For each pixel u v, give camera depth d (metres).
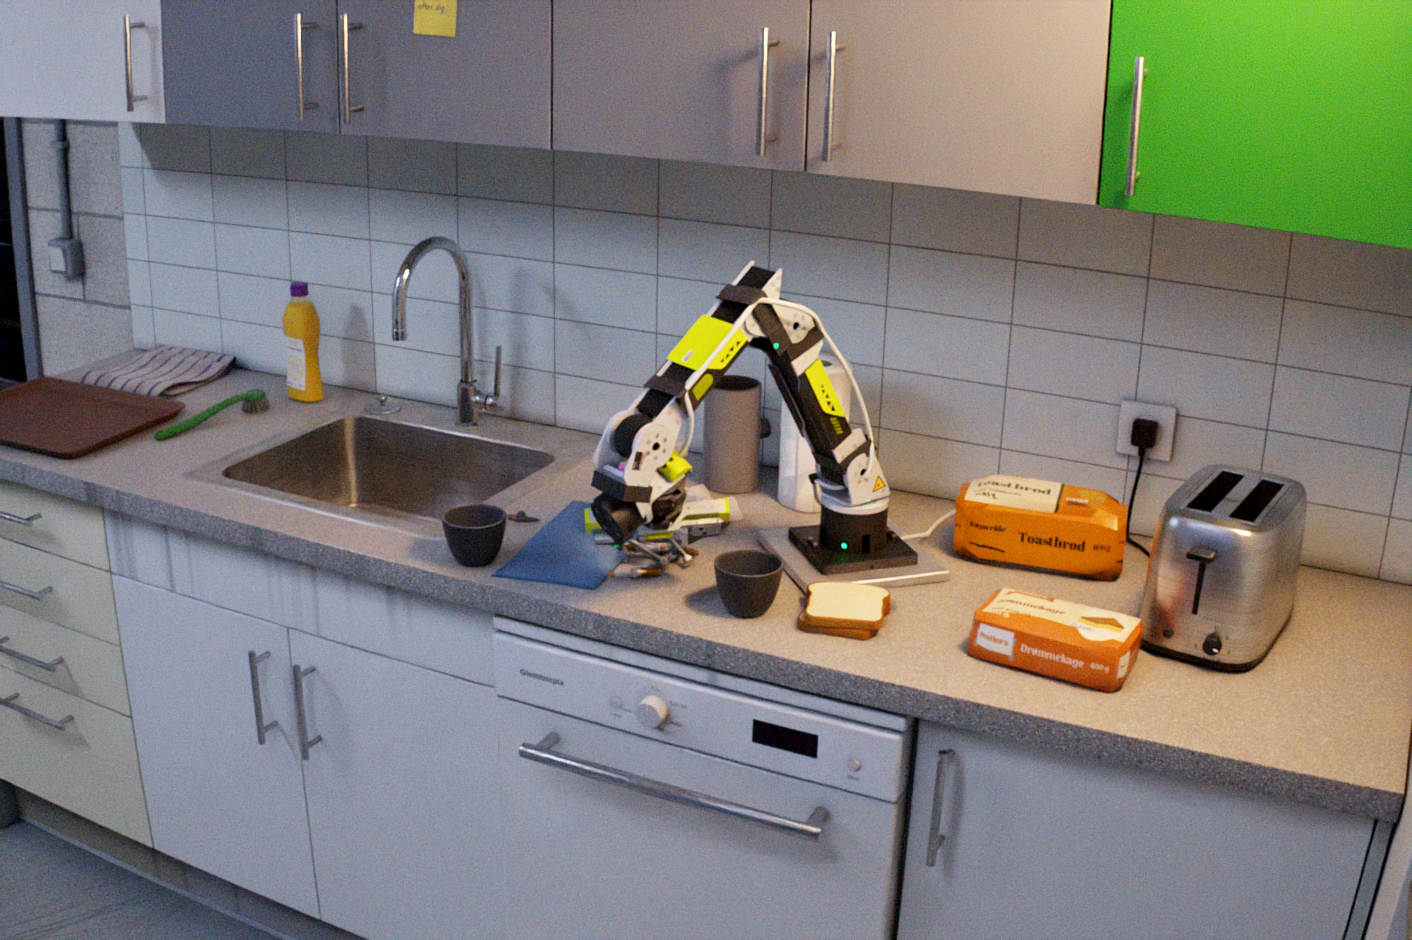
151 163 2.951
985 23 1.806
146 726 2.559
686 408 1.832
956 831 1.866
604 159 2.478
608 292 2.550
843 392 2.267
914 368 2.340
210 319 2.997
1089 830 1.780
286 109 2.336
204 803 2.548
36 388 2.829
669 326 2.516
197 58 2.392
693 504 1.964
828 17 1.896
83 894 2.751
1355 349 2.020
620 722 2.006
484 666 2.141
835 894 1.936
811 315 1.887
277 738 2.399
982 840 1.853
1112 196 1.800
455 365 2.743
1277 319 2.061
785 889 1.971
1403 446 2.026
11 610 2.655
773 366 1.978
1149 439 2.166
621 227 2.502
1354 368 2.028
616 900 2.115
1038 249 2.194
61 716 2.679
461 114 2.190
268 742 2.413
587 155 2.490
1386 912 1.424
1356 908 1.646
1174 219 2.088
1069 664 1.782
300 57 2.244
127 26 2.391
